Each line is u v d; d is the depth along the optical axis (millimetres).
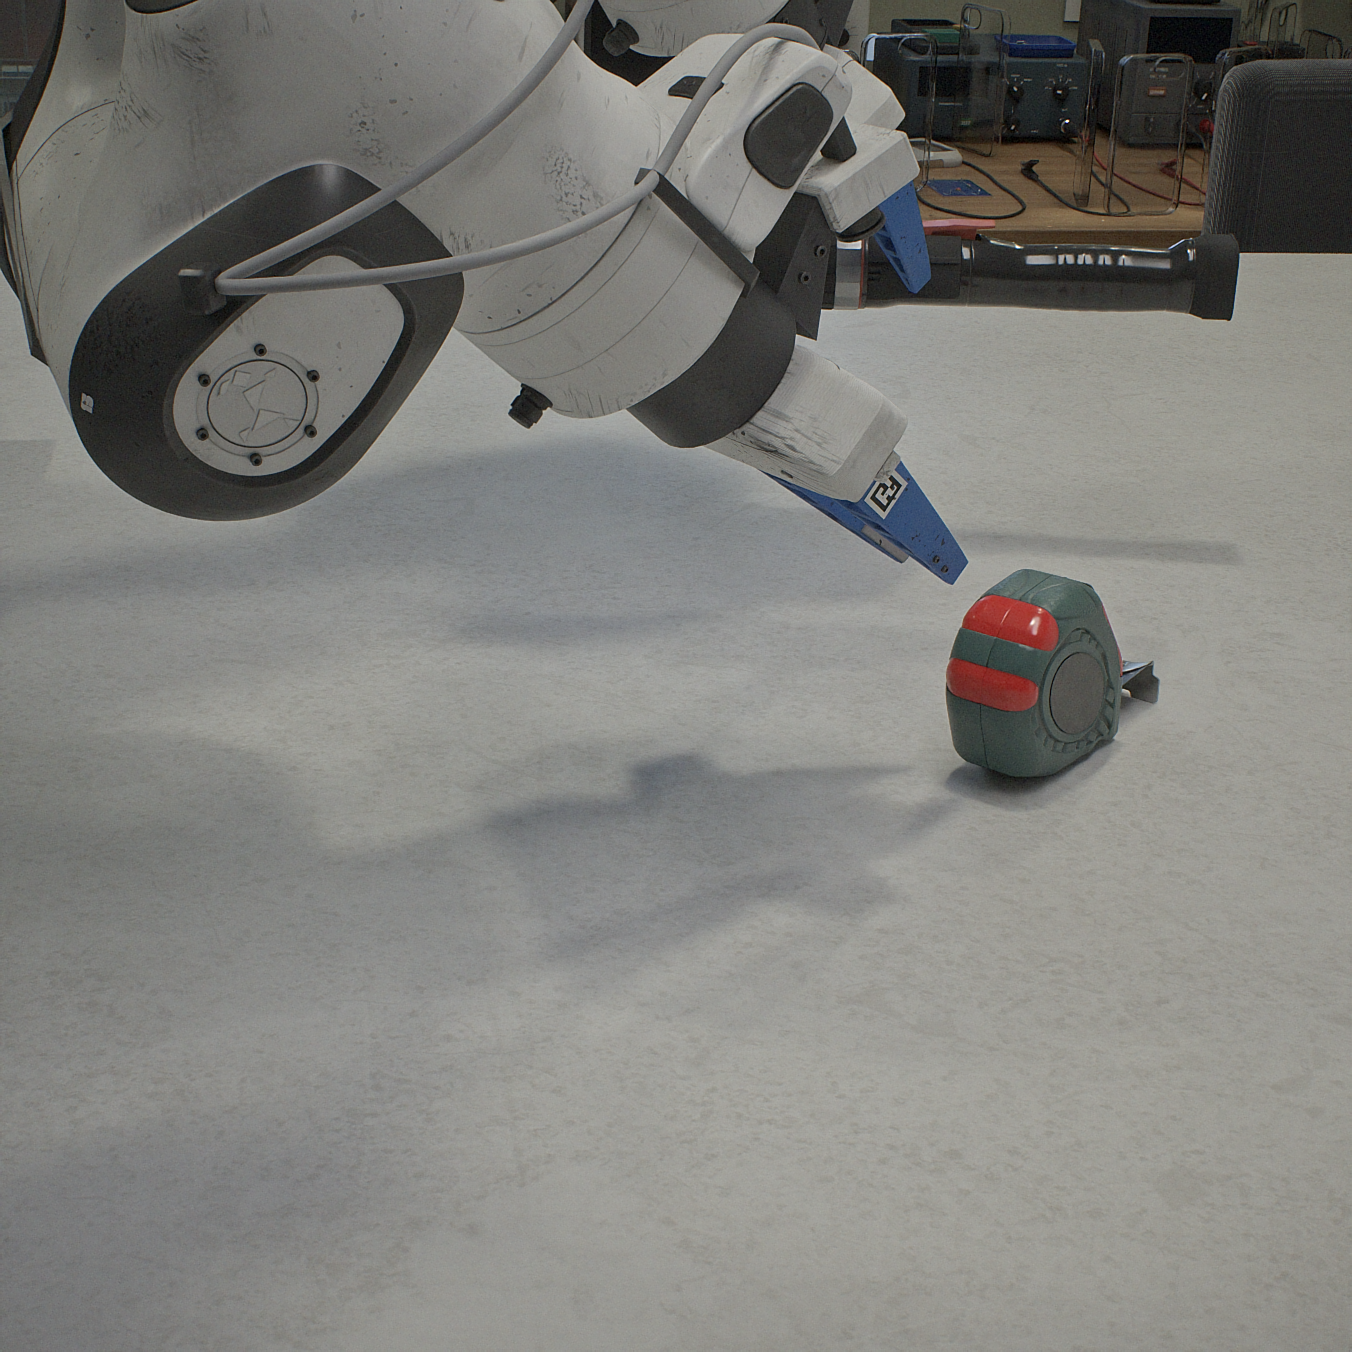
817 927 774
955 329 1454
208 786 851
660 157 684
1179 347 1435
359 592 1026
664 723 914
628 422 1260
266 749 880
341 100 639
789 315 758
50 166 718
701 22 911
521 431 1239
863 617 1021
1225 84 1741
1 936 750
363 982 732
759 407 749
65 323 664
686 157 706
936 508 1152
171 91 638
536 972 741
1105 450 1246
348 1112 668
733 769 879
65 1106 666
